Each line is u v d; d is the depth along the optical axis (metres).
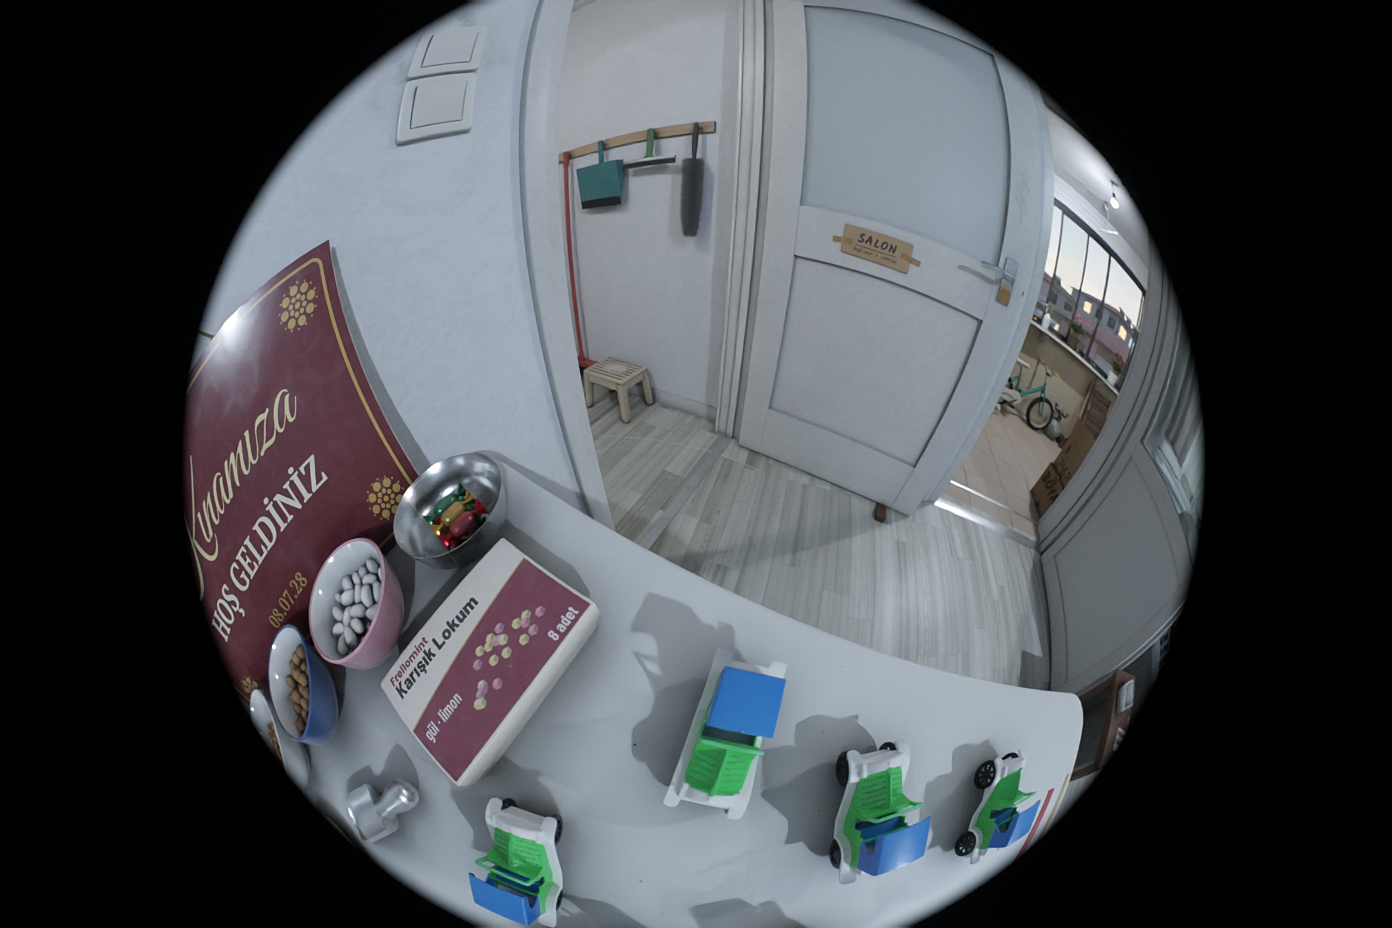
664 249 1.155
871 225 0.657
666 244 1.136
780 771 0.115
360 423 0.159
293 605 0.088
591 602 0.160
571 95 0.711
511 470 0.279
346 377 0.138
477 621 0.141
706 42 0.405
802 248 0.817
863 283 0.795
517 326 0.318
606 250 1.272
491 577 0.163
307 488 0.116
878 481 1.160
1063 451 0.990
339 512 0.147
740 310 1.096
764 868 0.063
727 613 0.192
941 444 0.919
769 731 0.097
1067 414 1.527
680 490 1.257
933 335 0.756
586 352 1.760
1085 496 0.663
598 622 0.183
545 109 0.164
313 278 0.079
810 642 0.175
